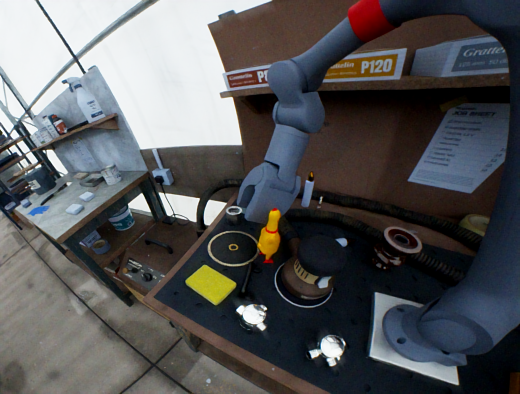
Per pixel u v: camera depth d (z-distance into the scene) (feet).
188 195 2.952
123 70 2.743
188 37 1.570
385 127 0.498
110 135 3.028
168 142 3.708
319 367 0.499
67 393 3.107
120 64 2.644
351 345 0.468
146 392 2.680
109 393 2.880
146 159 2.958
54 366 3.763
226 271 1.236
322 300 0.714
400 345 0.276
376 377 0.292
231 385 2.197
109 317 4.386
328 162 1.060
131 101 3.358
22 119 6.058
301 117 0.572
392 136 0.490
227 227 1.522
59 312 5.104
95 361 3.572
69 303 5.238
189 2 1.070
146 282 2.766
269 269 1.069
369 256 0.678
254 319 0.767
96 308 4.750
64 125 3.267
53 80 3.563
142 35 1.876
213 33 0.851
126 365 3.273
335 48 0.226
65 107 3.087
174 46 1.817
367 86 0.335
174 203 5.294
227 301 1.060
